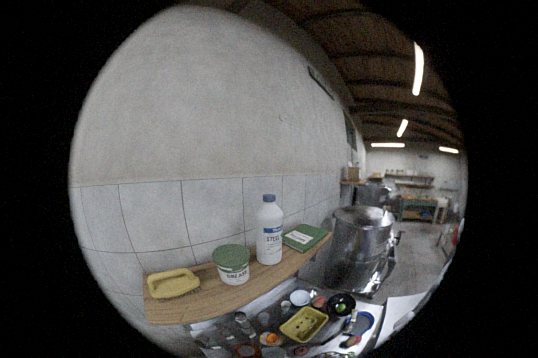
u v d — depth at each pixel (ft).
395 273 2.816
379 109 4.233
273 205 1.178
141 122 0.619
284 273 1.005
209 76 0.982
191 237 1.002
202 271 0.923
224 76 1.101
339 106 4.131
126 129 0.516
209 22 0.631
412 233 5.190
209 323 0.866
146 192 0.719
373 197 4.571
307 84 2.332
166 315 0.258
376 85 4.641
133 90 0.445
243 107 1.328
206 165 1.106
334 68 4.763
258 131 1.501
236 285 0.822
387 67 2.657
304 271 2.702
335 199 3.623
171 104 0.792
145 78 0.493
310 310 1.242
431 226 3.947
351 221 2.072
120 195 0.521
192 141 0.993
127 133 0.533
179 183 0.936
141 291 0.422
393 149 9.874
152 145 0.736
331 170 3.204
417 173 7.343
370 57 2.610
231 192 1.302
